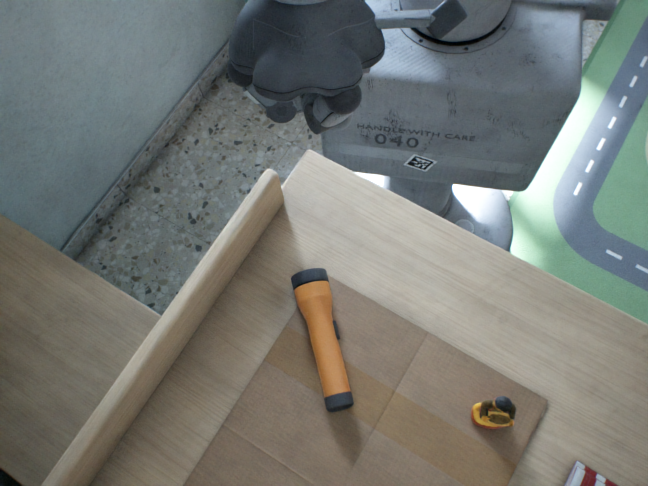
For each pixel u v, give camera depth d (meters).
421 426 0.670
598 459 0.652
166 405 0.697
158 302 1.693
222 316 0.732
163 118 1.817
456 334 0.709
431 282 0.733
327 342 0.675
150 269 1.730
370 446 0.666
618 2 1.980
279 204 0.766
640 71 1.875
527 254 1.681
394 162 1.018
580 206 1.724
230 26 1.894
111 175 1.727
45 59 1.318
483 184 1.037
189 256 1.738
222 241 0.685
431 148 0.958
